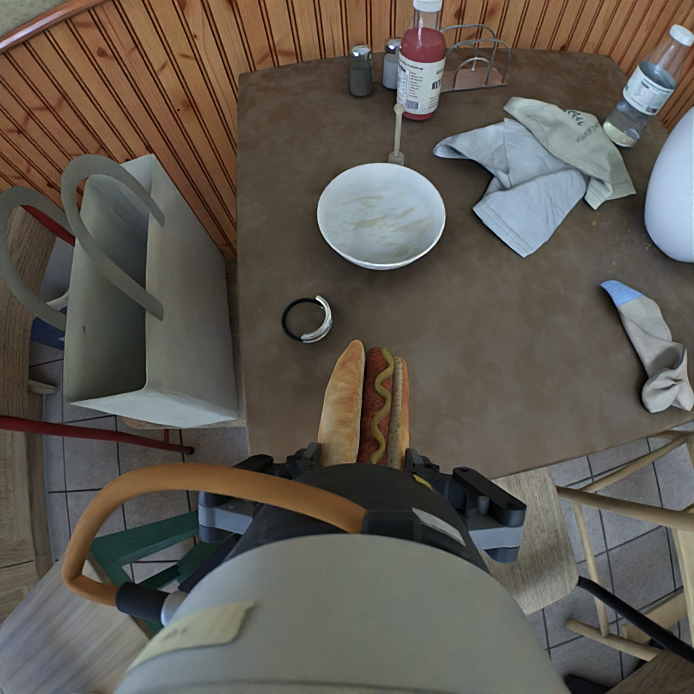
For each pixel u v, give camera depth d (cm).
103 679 27.2
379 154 49.0
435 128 50.0
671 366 36.1
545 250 42.5
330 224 43.6
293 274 44.0
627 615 39.8
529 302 40.6
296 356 40.8
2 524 80.2
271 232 46.1
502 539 12.9
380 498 8.4
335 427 24.0
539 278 41.4
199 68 58.0
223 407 57.0
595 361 37.7
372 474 10.1
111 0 41.2
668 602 60.9
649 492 93.7
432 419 37.5
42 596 30.3
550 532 56.4
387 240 43.9
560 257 42.1
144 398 39.0
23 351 50.5
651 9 49.5
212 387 54.0
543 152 45.9
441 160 48.0
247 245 45.8
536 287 41.1
